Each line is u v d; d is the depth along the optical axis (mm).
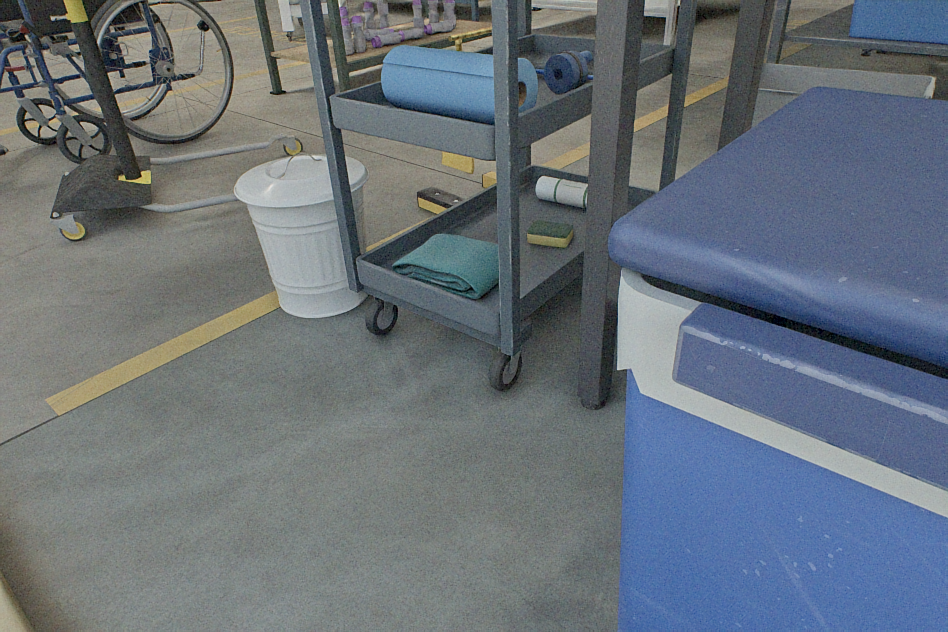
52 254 1965
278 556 1016
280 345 1503
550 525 1042
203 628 921
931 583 331
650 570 480
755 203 367
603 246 1071
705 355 317
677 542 445
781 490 365
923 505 307
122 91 2633
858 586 362
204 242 1986
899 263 303
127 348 1522
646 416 406
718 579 436
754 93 1346
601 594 936
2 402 1373
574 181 1679
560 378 1354
